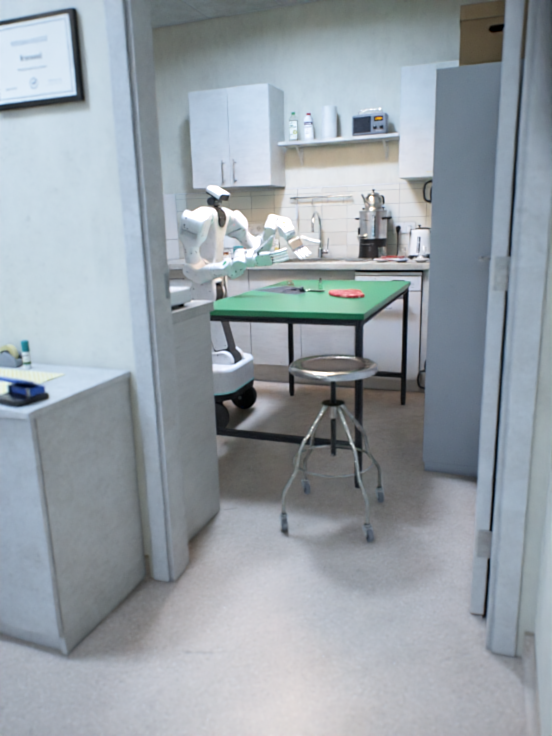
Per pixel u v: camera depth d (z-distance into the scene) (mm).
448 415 2777
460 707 1487
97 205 1799
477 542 1769
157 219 1803
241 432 2866
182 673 1626
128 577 1975
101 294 1871
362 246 4307
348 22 4250
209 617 1854
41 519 1582
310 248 4735
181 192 5029
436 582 1999
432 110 3887
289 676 1604
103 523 1828
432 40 4085
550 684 1196
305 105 4493
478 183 2499
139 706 1518
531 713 1457
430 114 3897
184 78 4784
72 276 1894
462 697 1518
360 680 1583
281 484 2778
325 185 4581
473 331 2648
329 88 4402
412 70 3874
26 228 1915
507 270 1560
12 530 1633
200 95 4426
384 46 4202
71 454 1670
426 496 2618
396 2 4110
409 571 2066
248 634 1772
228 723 1459
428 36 4088
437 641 1721
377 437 3341
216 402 3458
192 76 4756
